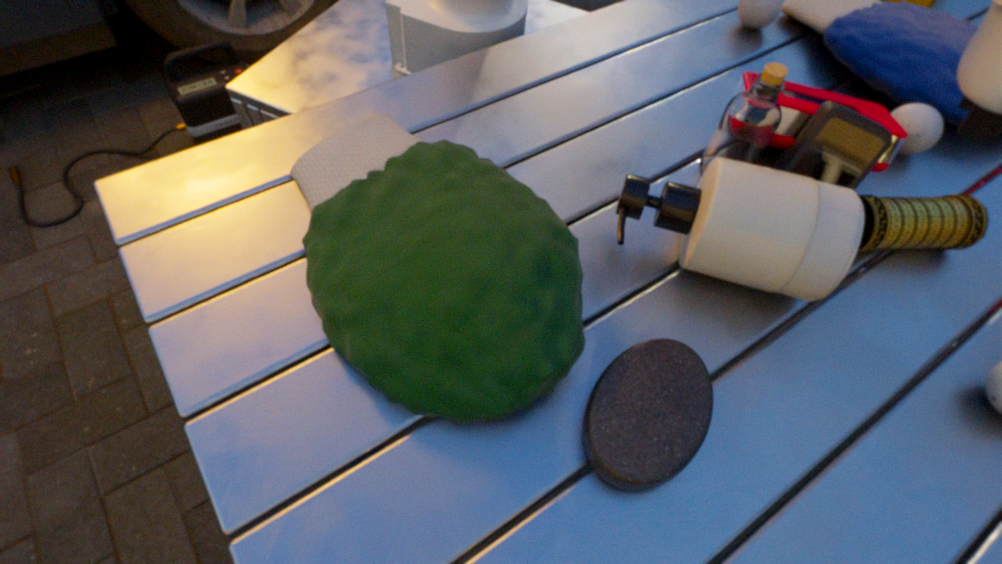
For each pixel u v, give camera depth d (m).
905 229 0.386
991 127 0.324
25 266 1.215
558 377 0.314
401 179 0.379
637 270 0.393
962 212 0.389
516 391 0.307
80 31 1.336
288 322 0.354
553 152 0.459
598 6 1.968
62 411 1.037
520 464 0.310
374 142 0.412
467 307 0.317
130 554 0.907
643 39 0.564
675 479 0.310
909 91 0.489
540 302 0.321
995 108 0.303
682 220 0.363
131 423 1.031
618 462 0.295
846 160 0.394
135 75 1.612
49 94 1.544
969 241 0.395
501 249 0.330
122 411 1.043
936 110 0.483
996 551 0.297
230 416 0.317
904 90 0.491
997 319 0.385
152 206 0.403
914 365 0.360
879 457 0.323
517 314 0.313
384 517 0.291
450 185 0.366
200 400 0.322
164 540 0.921
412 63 0.625
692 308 0.377
